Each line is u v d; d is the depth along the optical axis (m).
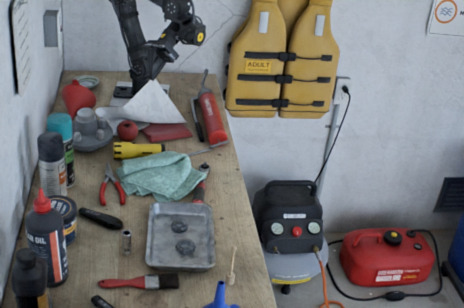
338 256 2.695
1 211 1.184
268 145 2.521
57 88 2.024
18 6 1.248
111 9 2.109
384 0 2.229
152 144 1.682
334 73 2.264
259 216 2.372
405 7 2.256
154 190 1.523
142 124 1.836
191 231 1.420
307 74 2.248
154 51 1.763
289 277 2.347
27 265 0.982
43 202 1.125
